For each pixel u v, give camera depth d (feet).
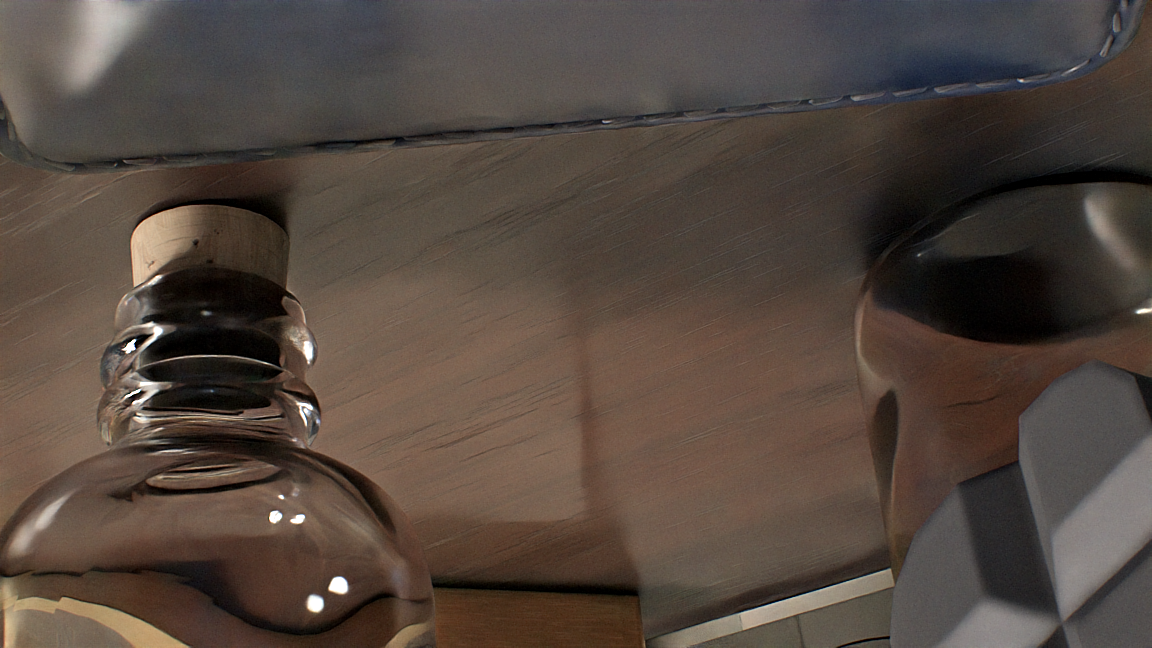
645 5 0.481
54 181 0.636
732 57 0.505
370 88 0.504
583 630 0.931
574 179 0.657
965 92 0.535
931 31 0.501
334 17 0.476
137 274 0.653
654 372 0.770
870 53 0.508
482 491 0.846
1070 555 0.271
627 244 0.692
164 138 0.518
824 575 0.949
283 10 0.472
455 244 0.684
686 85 0.515
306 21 0.476
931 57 0.512
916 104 0.636
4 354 0.723
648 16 0.485
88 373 0.739
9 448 0.783
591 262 0.700
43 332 0.712
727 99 0.525
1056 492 0.274
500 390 0.773
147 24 0.473
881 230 0.697
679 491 0.860
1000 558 0.285
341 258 0.686
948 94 0.535
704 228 0.687
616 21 0.486
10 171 0.630
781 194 0.673
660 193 0.667
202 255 0.642
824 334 0.755
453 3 0.475
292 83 0.499
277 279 0.656
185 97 0.500
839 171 0.664
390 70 0.497
